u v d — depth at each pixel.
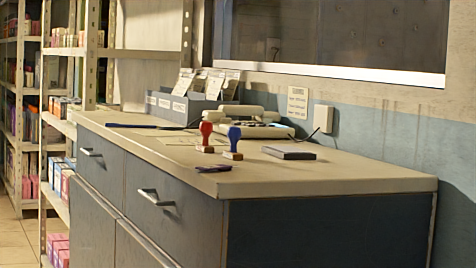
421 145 1.234
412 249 1.178
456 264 1.147
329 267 1.119
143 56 2.282
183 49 2.325
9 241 3.886
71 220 2.158
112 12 3.287
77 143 2.149
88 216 1.908
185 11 2.305
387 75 1.376
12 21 4.912
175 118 1.895
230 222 1.040
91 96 2.238
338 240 1.117
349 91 1.455
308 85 1.619
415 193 1.160
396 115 1.303
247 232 1.053
